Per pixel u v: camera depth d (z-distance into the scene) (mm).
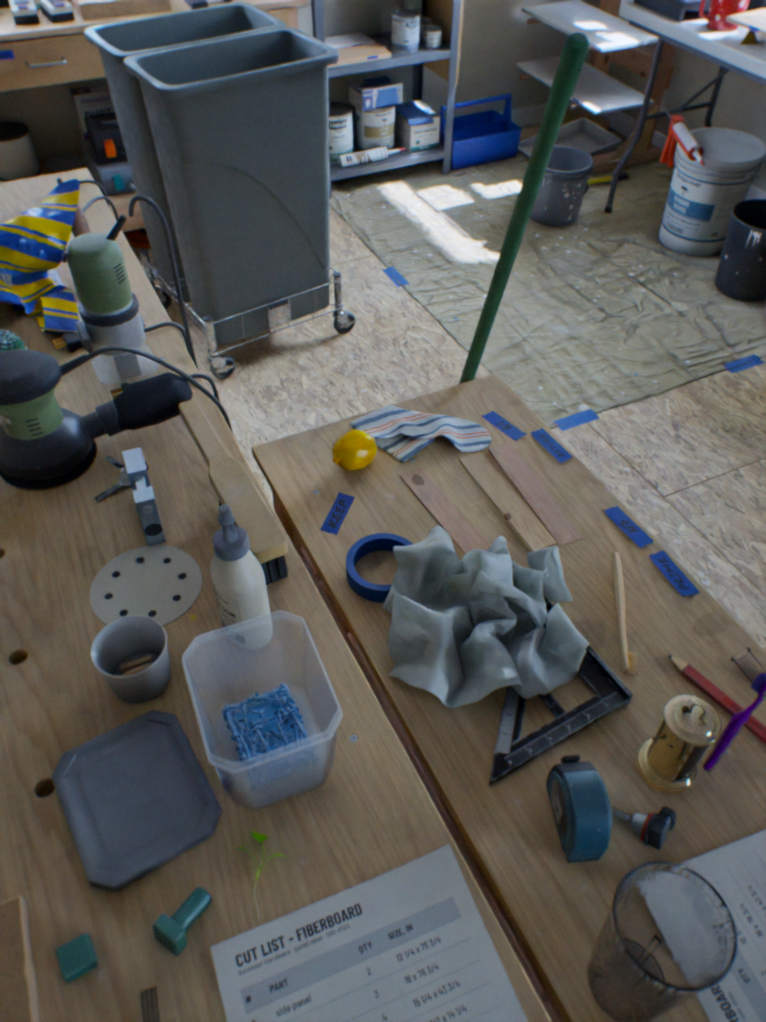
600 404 2518
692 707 750
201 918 674
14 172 2999
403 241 3226
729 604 1984
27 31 2456
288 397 2534
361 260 3124
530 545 1034
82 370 1195
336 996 635
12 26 2485
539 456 1162
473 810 800
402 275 3046
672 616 967
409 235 3258
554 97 880
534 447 1175
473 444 1175
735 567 2070
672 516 2189
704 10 2754
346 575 1006
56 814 734
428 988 639
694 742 746
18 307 1293
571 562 1024
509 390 1268
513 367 2648
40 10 2599
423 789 752
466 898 684
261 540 882
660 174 3662
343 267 3086
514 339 2760
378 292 2965
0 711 806
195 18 2375
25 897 685
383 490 1111
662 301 2928
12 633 870
